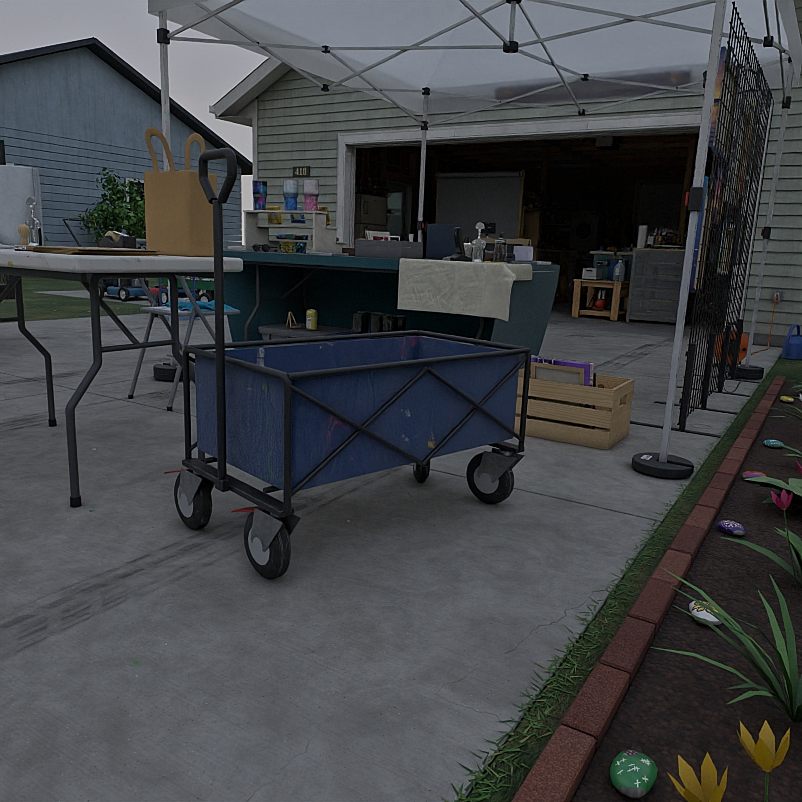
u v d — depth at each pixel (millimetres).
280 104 9597
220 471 1705
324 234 3980
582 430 2971
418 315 4337
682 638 1426
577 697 1175
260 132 9861
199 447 1883
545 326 3903
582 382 2942
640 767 1010
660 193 14722
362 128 8968
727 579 1701
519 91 5536
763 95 4174
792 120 6517
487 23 3787
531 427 3093
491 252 3804
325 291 4698
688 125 6956
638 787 984
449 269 3335
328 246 4027
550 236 16003
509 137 8074
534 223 10774
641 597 1527
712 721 1172
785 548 1902
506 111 7945
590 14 4599
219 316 1623
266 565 1647
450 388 1874
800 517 2142
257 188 4085
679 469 2563
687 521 1993
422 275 3418
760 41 3426
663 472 2566
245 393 1671
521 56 5157
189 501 1904
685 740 1123
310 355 2111
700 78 4854
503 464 2168
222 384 1660
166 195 2191
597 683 1215
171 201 2184
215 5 3988
